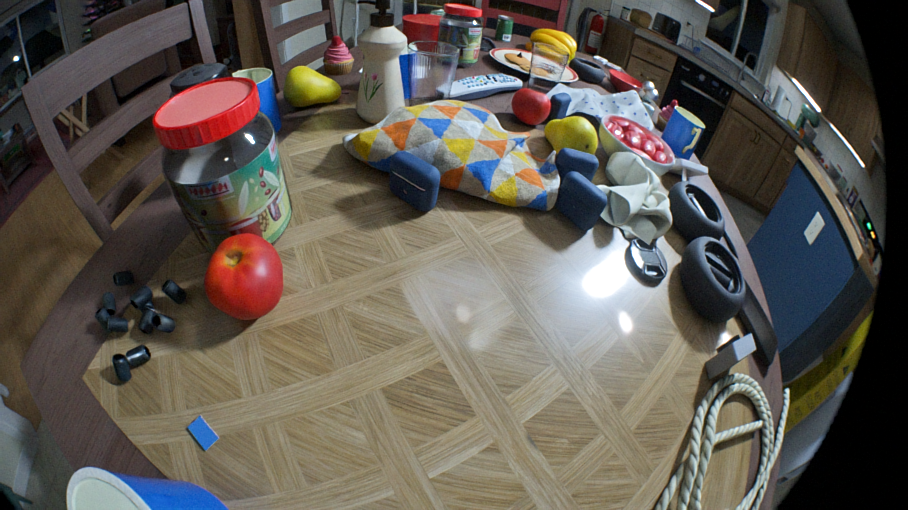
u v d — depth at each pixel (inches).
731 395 4.82
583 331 8.31
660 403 5.85
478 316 8.92
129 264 9.24
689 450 3.88
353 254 10.57
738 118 47.79
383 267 10.23
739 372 5.36
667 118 20.28
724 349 5.53
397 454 5.86
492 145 12.83
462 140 12.79
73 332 6.38
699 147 60.43
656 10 60.14
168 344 7.27
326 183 13.30
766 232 24.15
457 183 12.43
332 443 5.98
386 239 11.13
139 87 72.69
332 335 8.32
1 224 38.27
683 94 55.13
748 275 8.96
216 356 7.34
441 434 6.27
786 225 18.97
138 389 5.86
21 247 35.97
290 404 6.65
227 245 7.79
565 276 9.99
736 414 4.06
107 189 54.57
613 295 9.25
